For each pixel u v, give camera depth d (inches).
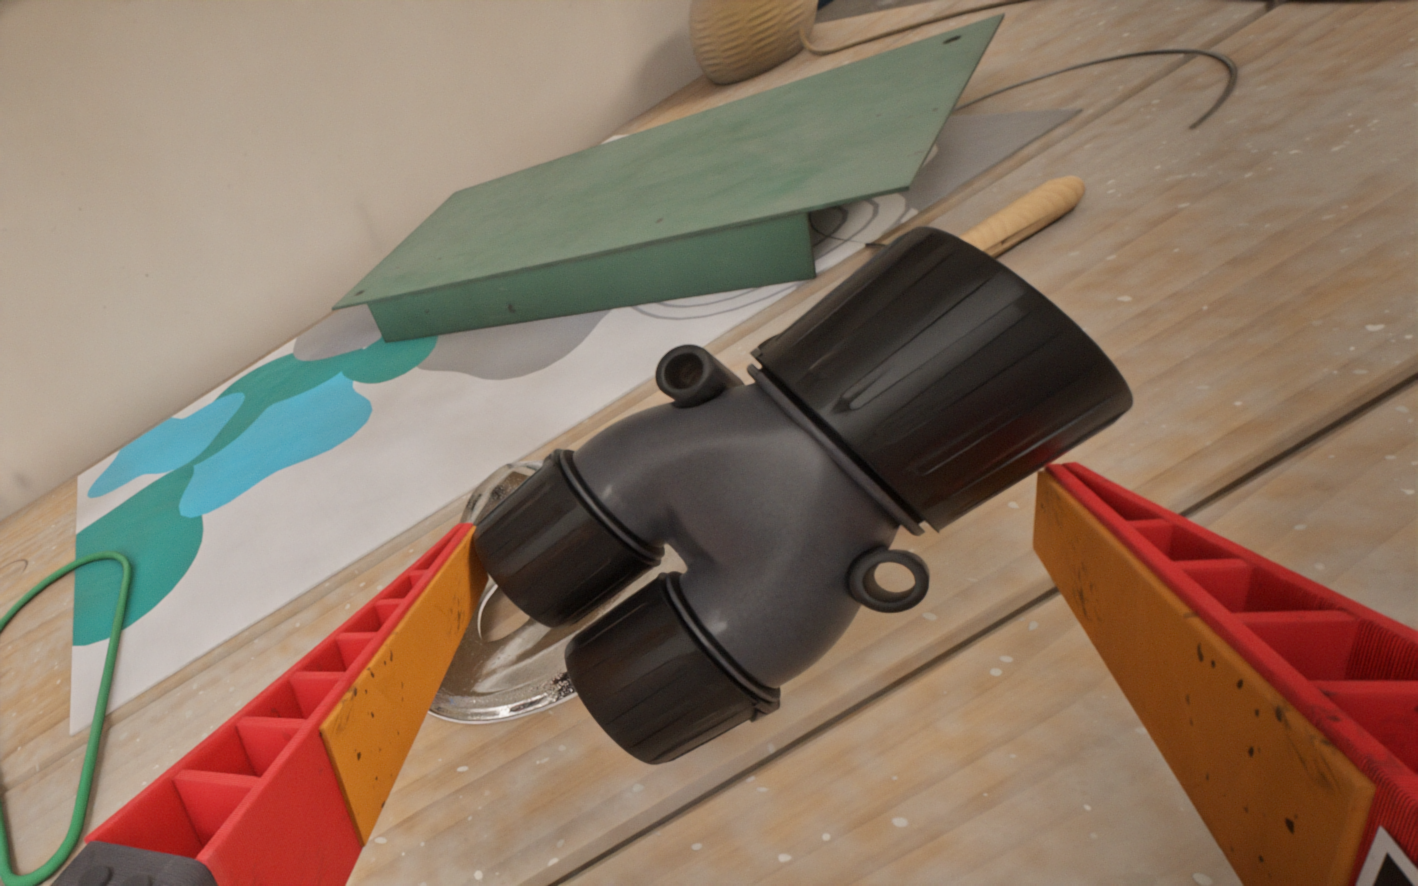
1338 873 2.58
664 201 14.84
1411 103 9.31
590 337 14.91
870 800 6.55
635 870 7.07
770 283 13.10
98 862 3.80
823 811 6.66
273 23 20.82
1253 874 3.03
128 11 19.93
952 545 7.94
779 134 14.53
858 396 4.70
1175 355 8.32
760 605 5.34
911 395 4.54
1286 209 9.05
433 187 23.82
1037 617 7.00
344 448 16.59
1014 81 14.36
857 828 6.44
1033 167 12.09
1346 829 2.51
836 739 7.06
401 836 8.59
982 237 10.68
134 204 22.03
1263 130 10.21
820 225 13.83
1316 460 6.82
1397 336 7.29
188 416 23.64
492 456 13.45
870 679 7.34
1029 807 5.97
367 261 24.38
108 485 22.46
